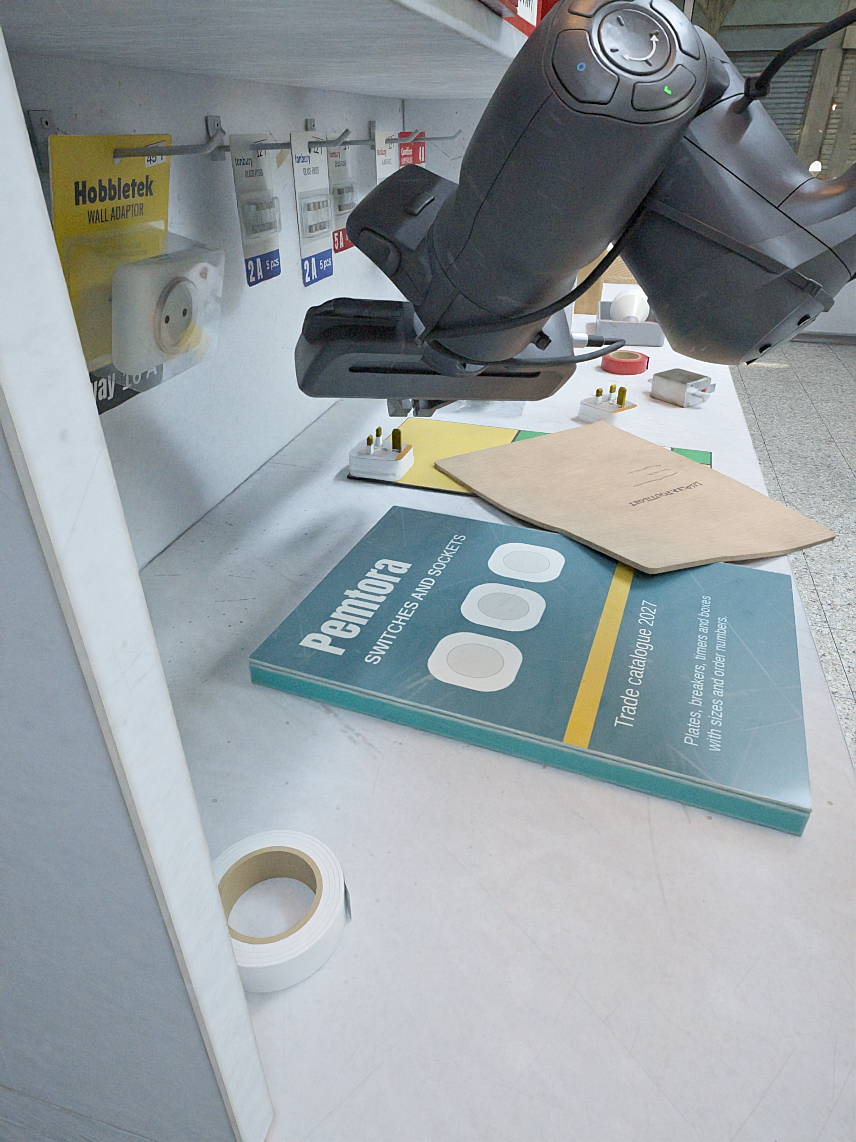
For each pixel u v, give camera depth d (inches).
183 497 22.63
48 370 3.91
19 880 6.31
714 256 14.00
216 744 14.89
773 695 15.05
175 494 22.18
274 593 19.75
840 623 78.06
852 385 150.42
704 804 13.33
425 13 10.09
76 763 5.13
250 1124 8.45
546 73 11.48
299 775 14.17
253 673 16.30
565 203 12.58
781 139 14.08
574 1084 9.57
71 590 4.32
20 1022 8.12
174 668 17.00
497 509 24.08
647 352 40.98
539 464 26.57
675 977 10.78
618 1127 9.16
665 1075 9.66
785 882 12.13
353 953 11.10
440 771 14.25
